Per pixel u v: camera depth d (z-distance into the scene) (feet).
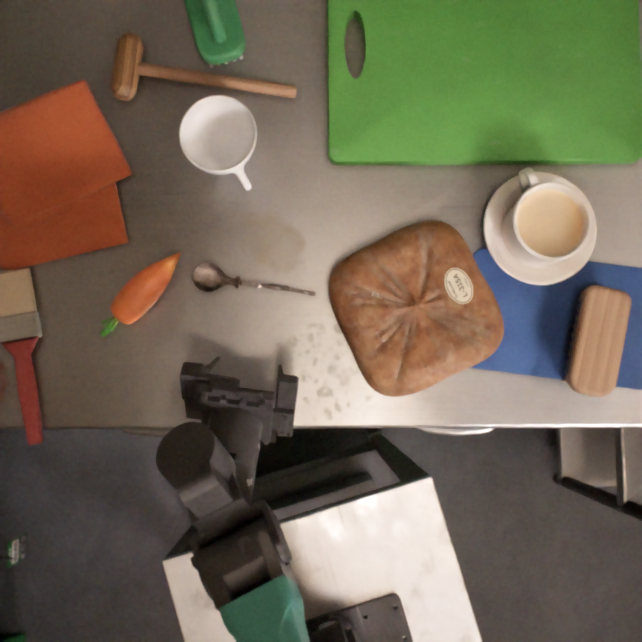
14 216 3.151
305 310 3.134
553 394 3.099
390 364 2.879
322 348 3.121
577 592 5.907
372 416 3.097
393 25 3.160
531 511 5.959
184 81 3.166
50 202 3.152
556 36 3.151
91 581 5.942
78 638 5.908
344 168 3.180
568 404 3.095
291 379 2.507
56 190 3.156
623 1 3.160
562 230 2.967
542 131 3.119
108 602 5.928
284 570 2.160
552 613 5.896
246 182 3.006
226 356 3.121
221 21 2.978
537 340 3.106
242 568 2.164
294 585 2.203
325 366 3.115
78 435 6.033
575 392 3.099
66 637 5.910
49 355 3.127
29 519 5.984
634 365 3.095
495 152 3.114
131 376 3.118
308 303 3.136
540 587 5.912
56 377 3.120
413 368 2.872
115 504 5.988
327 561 3.219
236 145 3.169
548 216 2.974
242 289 3.143
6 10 3.246
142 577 5.942
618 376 3.092
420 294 2.908
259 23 3.233
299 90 3.208
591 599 5.902
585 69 3.138
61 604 5.930
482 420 3.093
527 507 5.961
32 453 6.025
